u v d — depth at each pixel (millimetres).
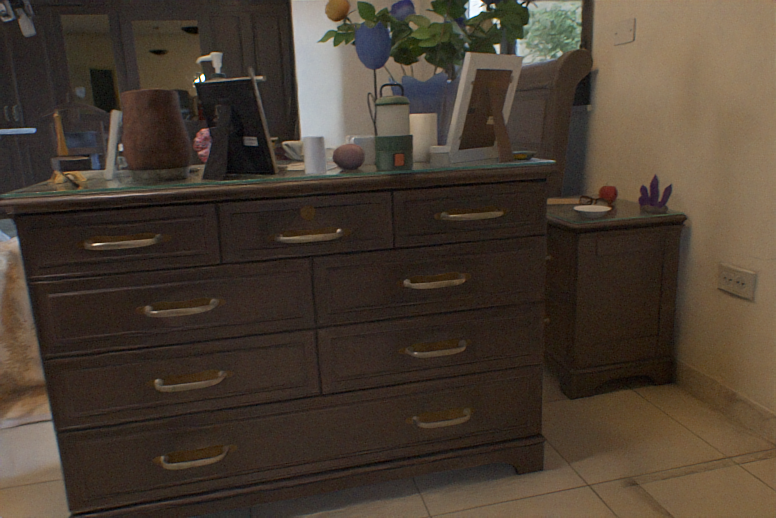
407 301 1285
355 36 1368
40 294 1108
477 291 1321
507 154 1300
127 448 1211
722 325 1695
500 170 1254
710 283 1727
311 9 4137
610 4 2079
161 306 1164
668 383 1889
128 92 1126
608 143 2163
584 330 1774
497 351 1367
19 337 1930
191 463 1208
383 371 1308
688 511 1297
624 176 2086
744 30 1531
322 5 4148
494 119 1282
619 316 1798
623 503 1331
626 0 1990
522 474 1453
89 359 1155
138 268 1137
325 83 4267
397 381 1321
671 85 1814
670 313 1834
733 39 1568
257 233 1179
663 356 1871
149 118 1129
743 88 1550
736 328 1645
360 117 4379
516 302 1348
